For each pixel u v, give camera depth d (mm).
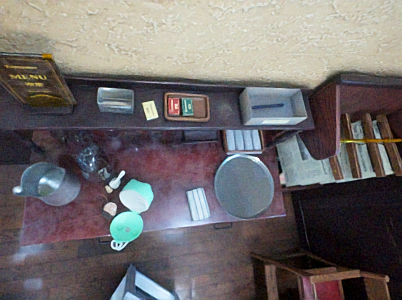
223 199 1069
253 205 1098
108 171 981
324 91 910
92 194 940
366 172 1121
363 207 1458
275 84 911
